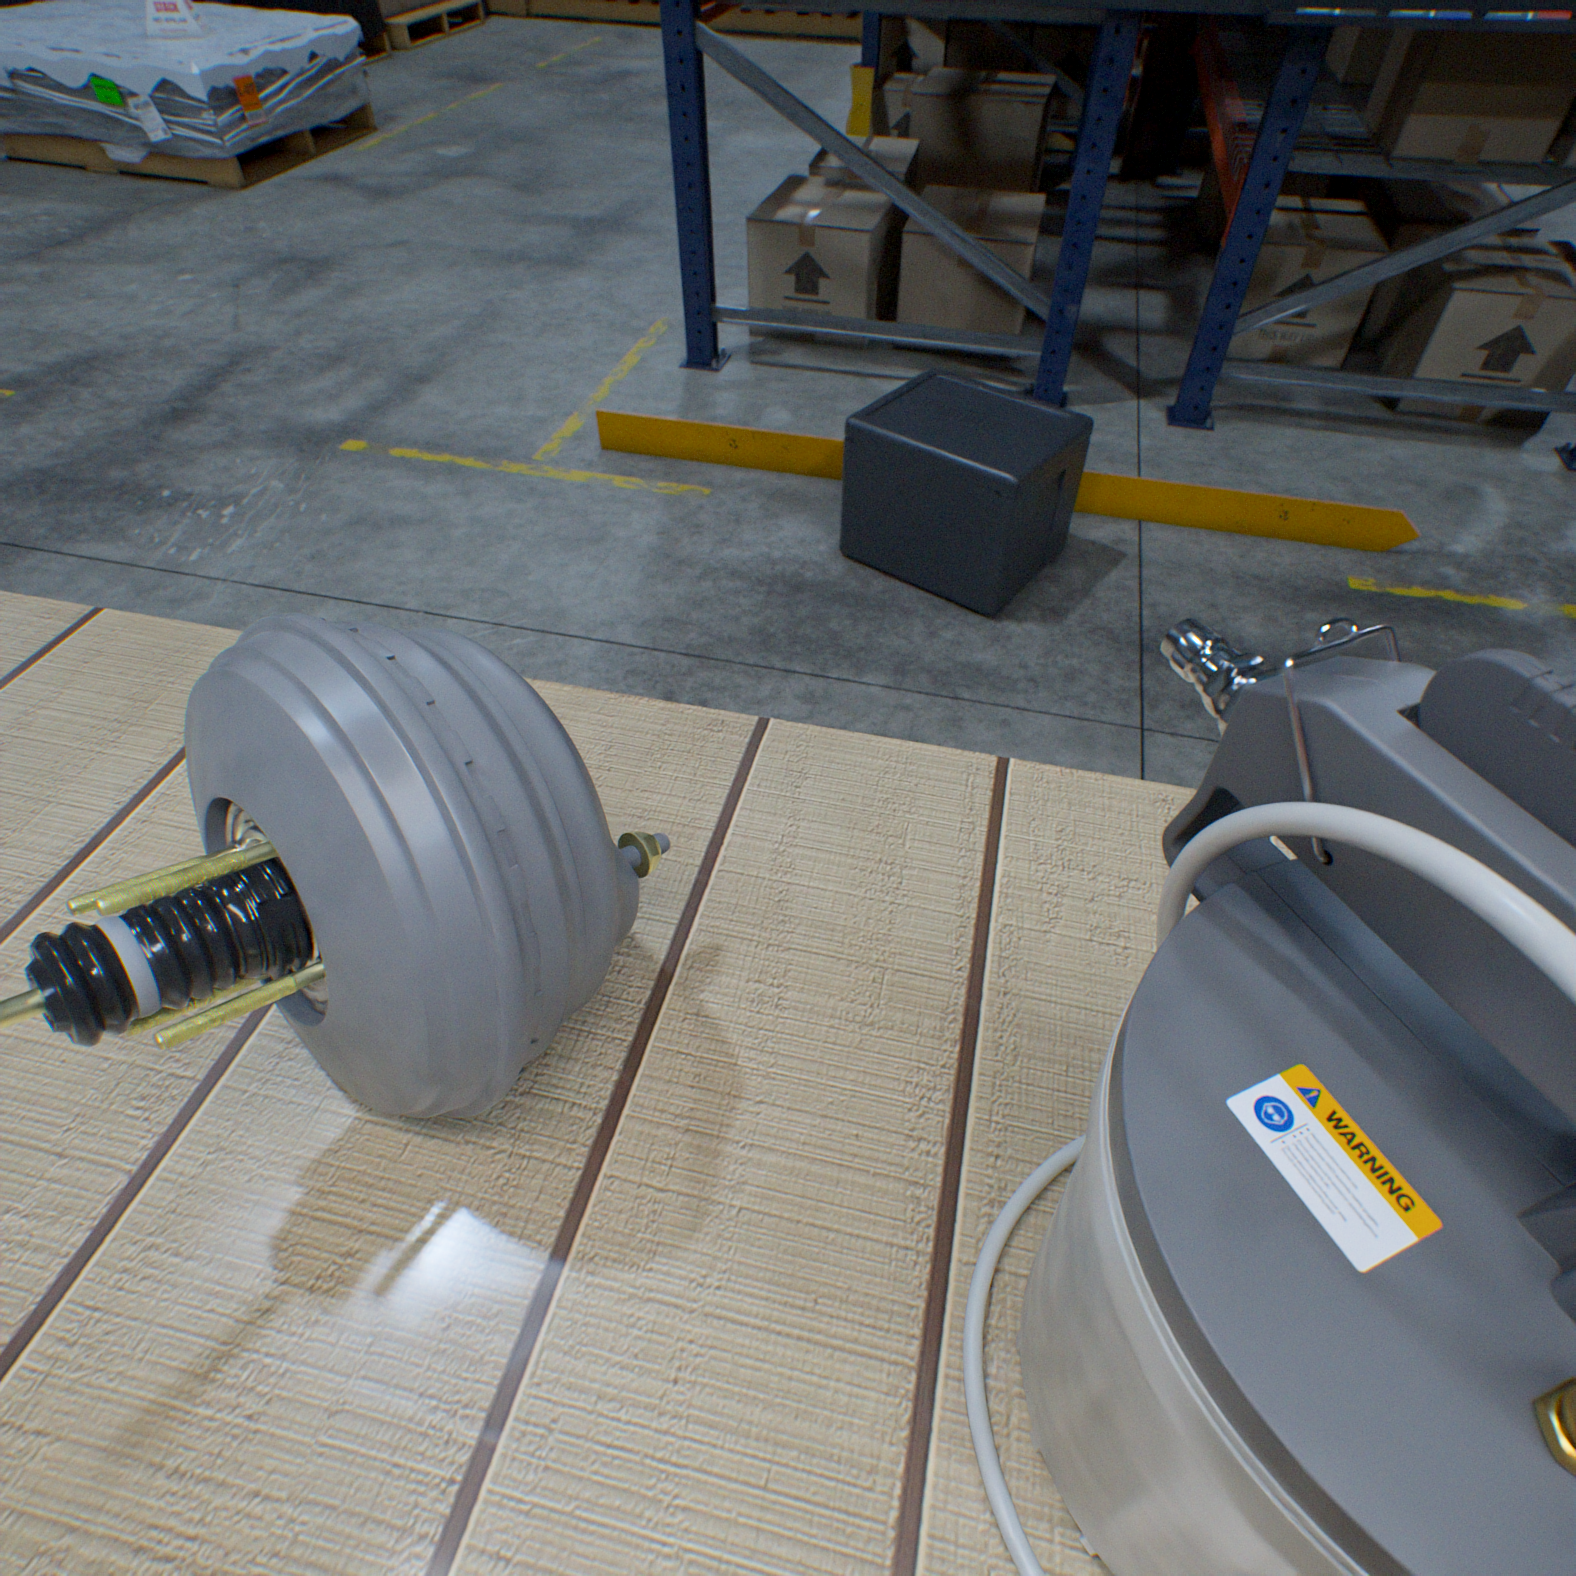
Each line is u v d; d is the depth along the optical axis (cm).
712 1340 37.5
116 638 66.9
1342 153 229.9
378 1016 34.0
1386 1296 19.6
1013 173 345.0
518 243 345.2
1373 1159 21.5
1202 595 201.1
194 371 266.0
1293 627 194.0
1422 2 185.9
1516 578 207.8
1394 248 281.1
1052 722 172.6
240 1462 34.6
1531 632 194.3
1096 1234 24.0
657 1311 38.1
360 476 228.3
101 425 242.9
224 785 35.2
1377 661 23.2
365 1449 34.9
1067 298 240.8
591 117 475.5
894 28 428.9
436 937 31.9
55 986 31.1
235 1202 40.7
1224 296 232.8
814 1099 44.4
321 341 282.1
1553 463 244.2
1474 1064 23.2
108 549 204.8
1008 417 188.6
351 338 284.1
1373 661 23.2
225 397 255.5
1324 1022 23.9
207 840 38.8
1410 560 212.0
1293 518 213.0
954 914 51.9
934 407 191.3
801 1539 33.3
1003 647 187.4
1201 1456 20.9
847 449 189.7
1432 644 191.0
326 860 32.3
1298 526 214.1
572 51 586.8
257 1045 45.7
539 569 202.8
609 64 563.4
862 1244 40.0
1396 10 187.4
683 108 230.3
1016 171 344.3
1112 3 195.2
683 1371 36.7
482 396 259.2
